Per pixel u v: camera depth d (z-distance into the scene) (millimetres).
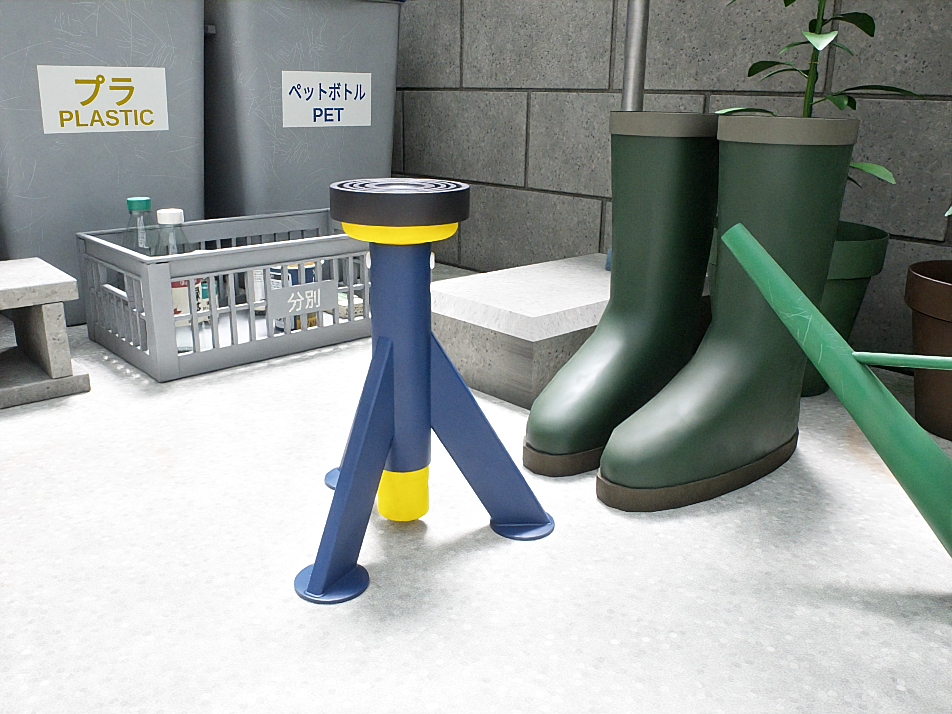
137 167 1359
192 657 568
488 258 1785
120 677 546
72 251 1326
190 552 699
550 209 1626
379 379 665
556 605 635
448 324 1113
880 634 602
